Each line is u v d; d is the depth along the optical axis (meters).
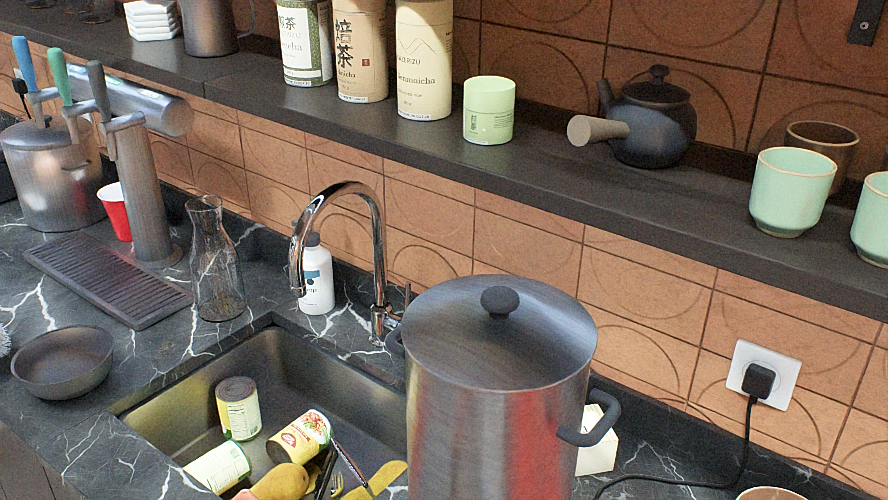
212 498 1.071
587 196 0.801
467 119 0.921
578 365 0.725
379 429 1.394
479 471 0.756
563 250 1.141
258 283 1.563
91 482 1.095
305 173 1.459
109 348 1.298
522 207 1.156
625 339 1.136
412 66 0.960
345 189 1.158
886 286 0.651
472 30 1.080
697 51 0.893
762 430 1.051
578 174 0.851
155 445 1.336
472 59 1.101
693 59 0.900
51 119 1.700
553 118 1.008
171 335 1.405
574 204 0.801
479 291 0.816
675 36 0.902
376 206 1.236
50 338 1.301
